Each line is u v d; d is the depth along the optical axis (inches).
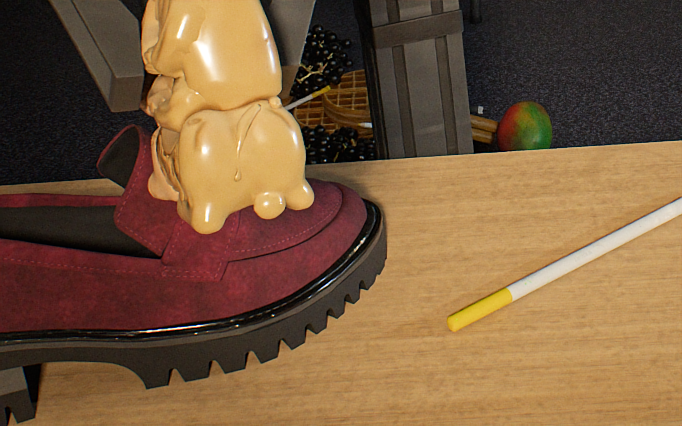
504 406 25.89
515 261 30.12
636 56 103.16
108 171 28.20
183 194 17.00
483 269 29.95
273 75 16.76
